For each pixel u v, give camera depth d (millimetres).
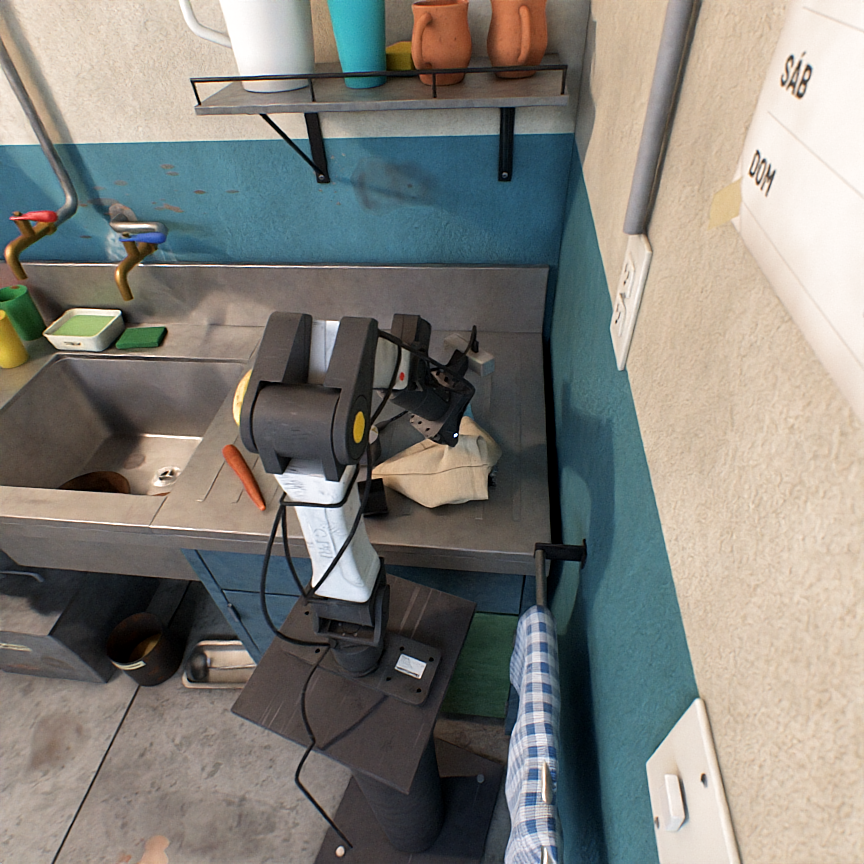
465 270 1158
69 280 1301
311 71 816
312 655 686
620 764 439
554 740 504
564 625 798
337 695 659
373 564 592
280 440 429
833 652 176
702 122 320
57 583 1482
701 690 282
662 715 342
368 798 979
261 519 901
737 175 266
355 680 664
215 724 1514
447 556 858
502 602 967
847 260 175
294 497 480
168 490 1309
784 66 224
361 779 867
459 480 876
